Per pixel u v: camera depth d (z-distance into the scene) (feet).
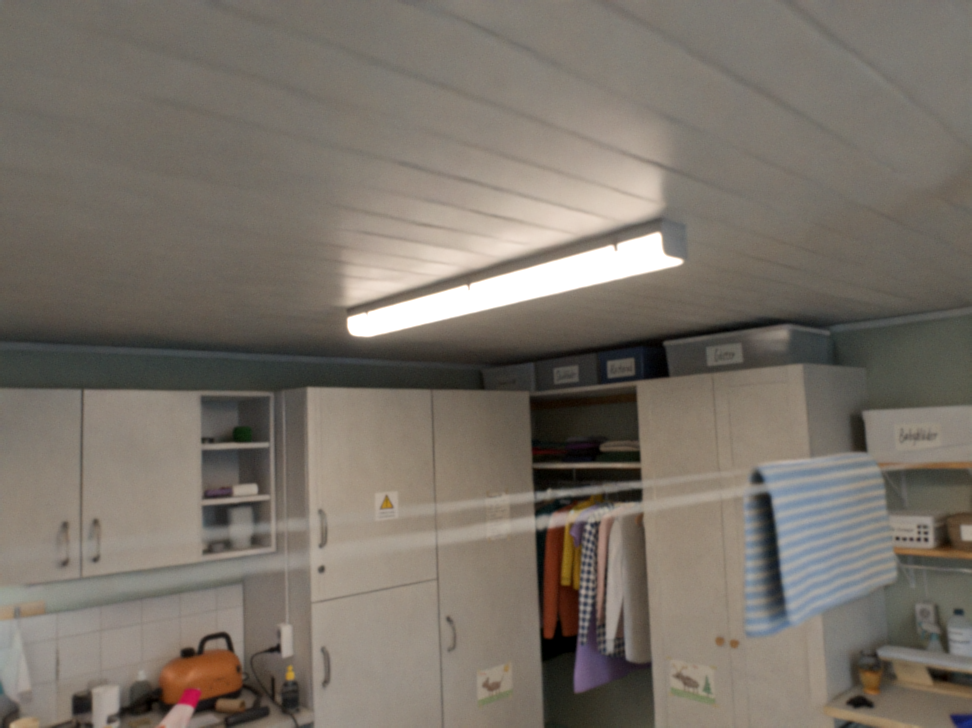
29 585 7.933
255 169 3.779
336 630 9.308
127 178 3.816
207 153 3.545
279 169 3.795
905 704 8.322
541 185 4.211
